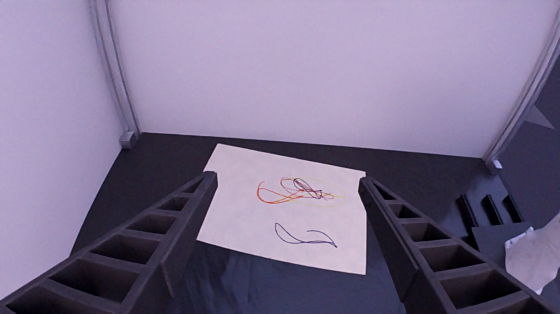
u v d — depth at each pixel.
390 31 0.531
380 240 0.076
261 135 0.762
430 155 0.782
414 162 0.753
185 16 0.522
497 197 0.664
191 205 0.077
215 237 0.541
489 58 0.538
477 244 0.519
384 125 0.720
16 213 0.307
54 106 0.405
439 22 0.498
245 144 0.755
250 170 0.686
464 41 0.520
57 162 0.428
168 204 0.080
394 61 0.582
